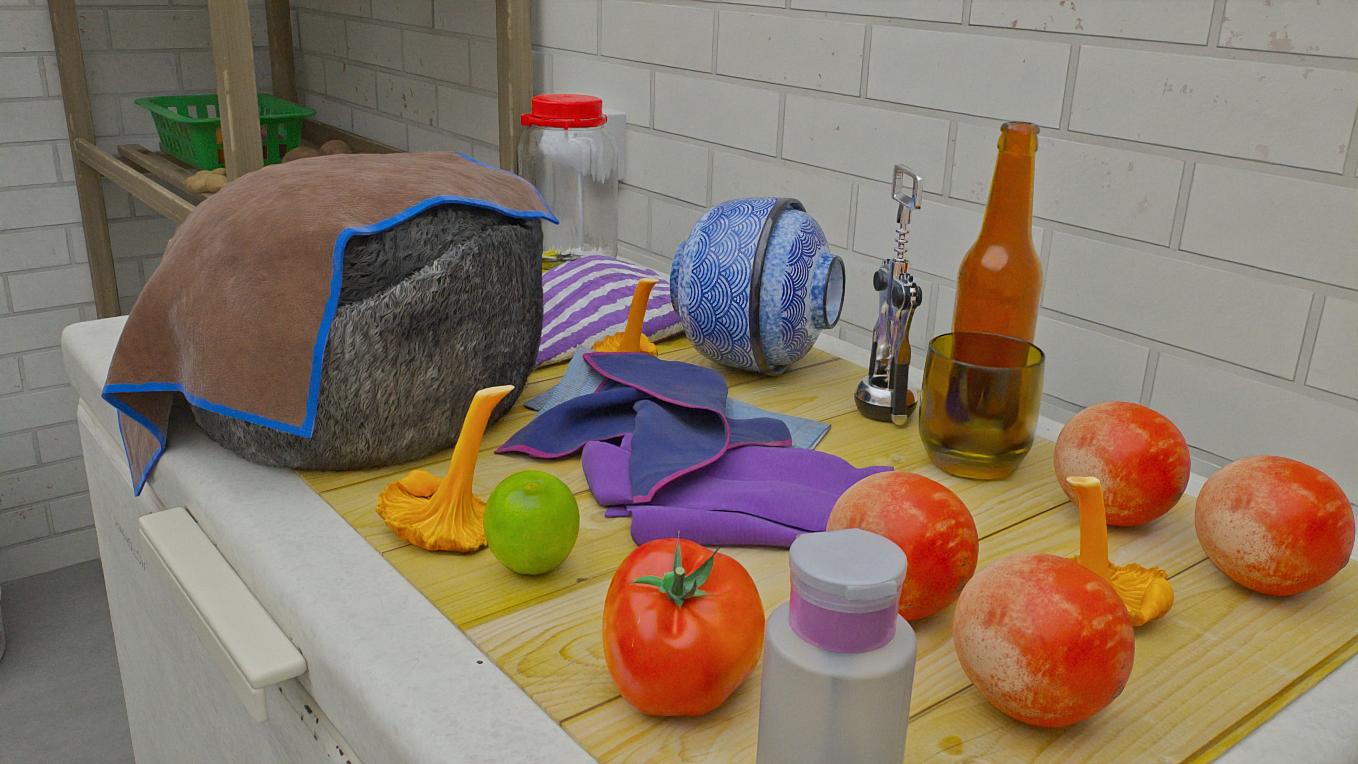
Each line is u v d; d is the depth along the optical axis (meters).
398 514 0.675
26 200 2.030
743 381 0.941
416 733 0.521
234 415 0.705
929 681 0.561
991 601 0.513
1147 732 0.529
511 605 0.613
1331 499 0.614
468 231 0.770
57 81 2.005
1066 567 0.517
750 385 0.933
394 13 1.853
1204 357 0.884
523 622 0.598
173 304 0.728
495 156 1.686
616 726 0.521
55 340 2.128
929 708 0.541
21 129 1.993
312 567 0.649
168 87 2.118
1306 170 0.798
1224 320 0.865
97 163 1.878
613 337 0.975
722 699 0.518
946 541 0.575
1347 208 0.782
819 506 0.695
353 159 0.807
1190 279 0.880
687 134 1.325
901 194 0.838
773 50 1.188
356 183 0.743
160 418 0.780
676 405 0.842
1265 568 0.619
